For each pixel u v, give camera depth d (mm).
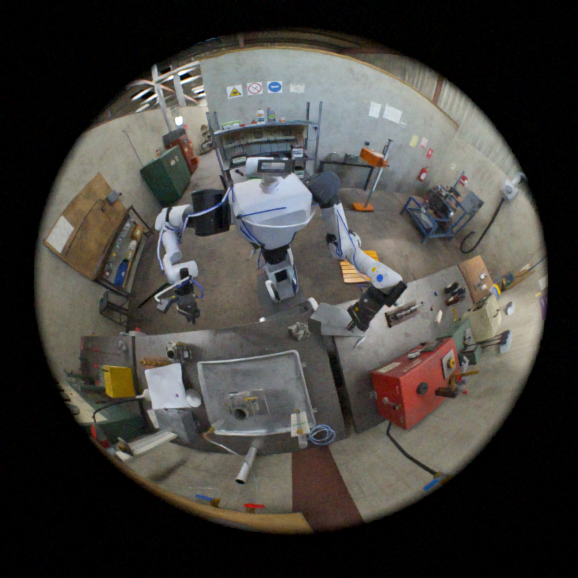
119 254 1460
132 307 1568
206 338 650
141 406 413
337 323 601
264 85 781
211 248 2016
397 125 1289
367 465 203
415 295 747
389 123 1296
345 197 2588
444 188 1619
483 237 1446
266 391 548
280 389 554
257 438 433
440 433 157
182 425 349
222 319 1574
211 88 615
